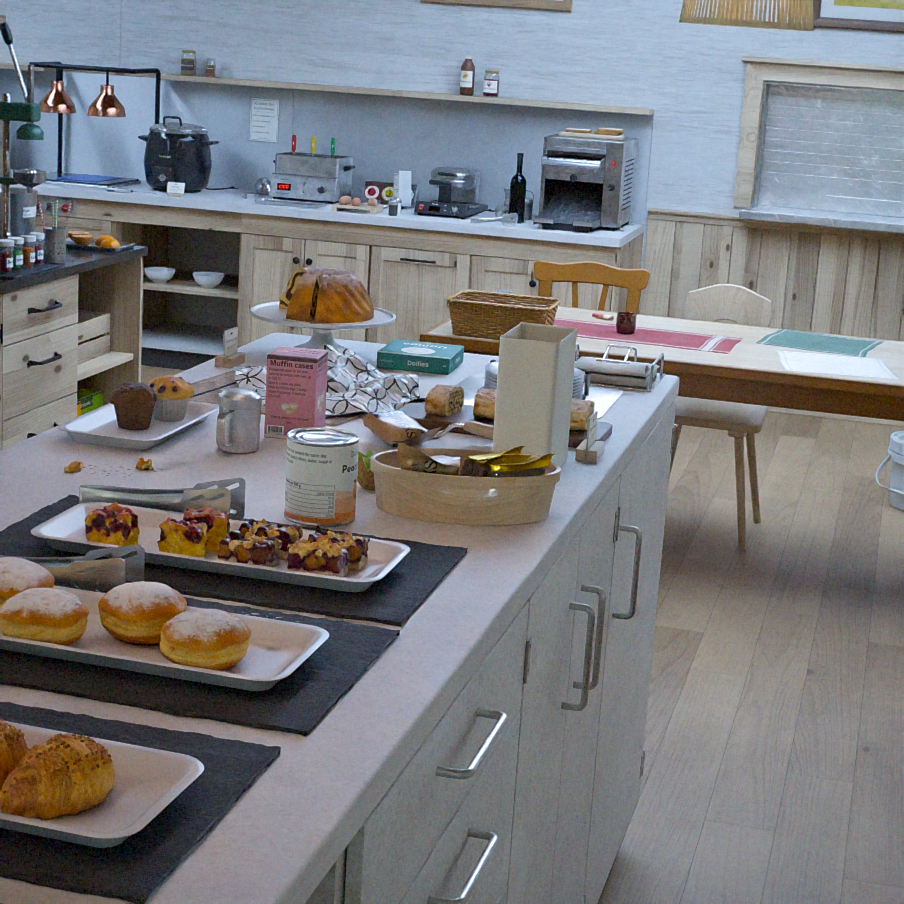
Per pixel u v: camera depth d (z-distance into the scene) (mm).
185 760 1577
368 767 1657
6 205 5816
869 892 3692
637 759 3744
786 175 8345
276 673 1848
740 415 6119
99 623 1963
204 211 8270
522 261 7926
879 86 7980
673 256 8395
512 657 2239
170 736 1682
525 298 5762
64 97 8628
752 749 4405
